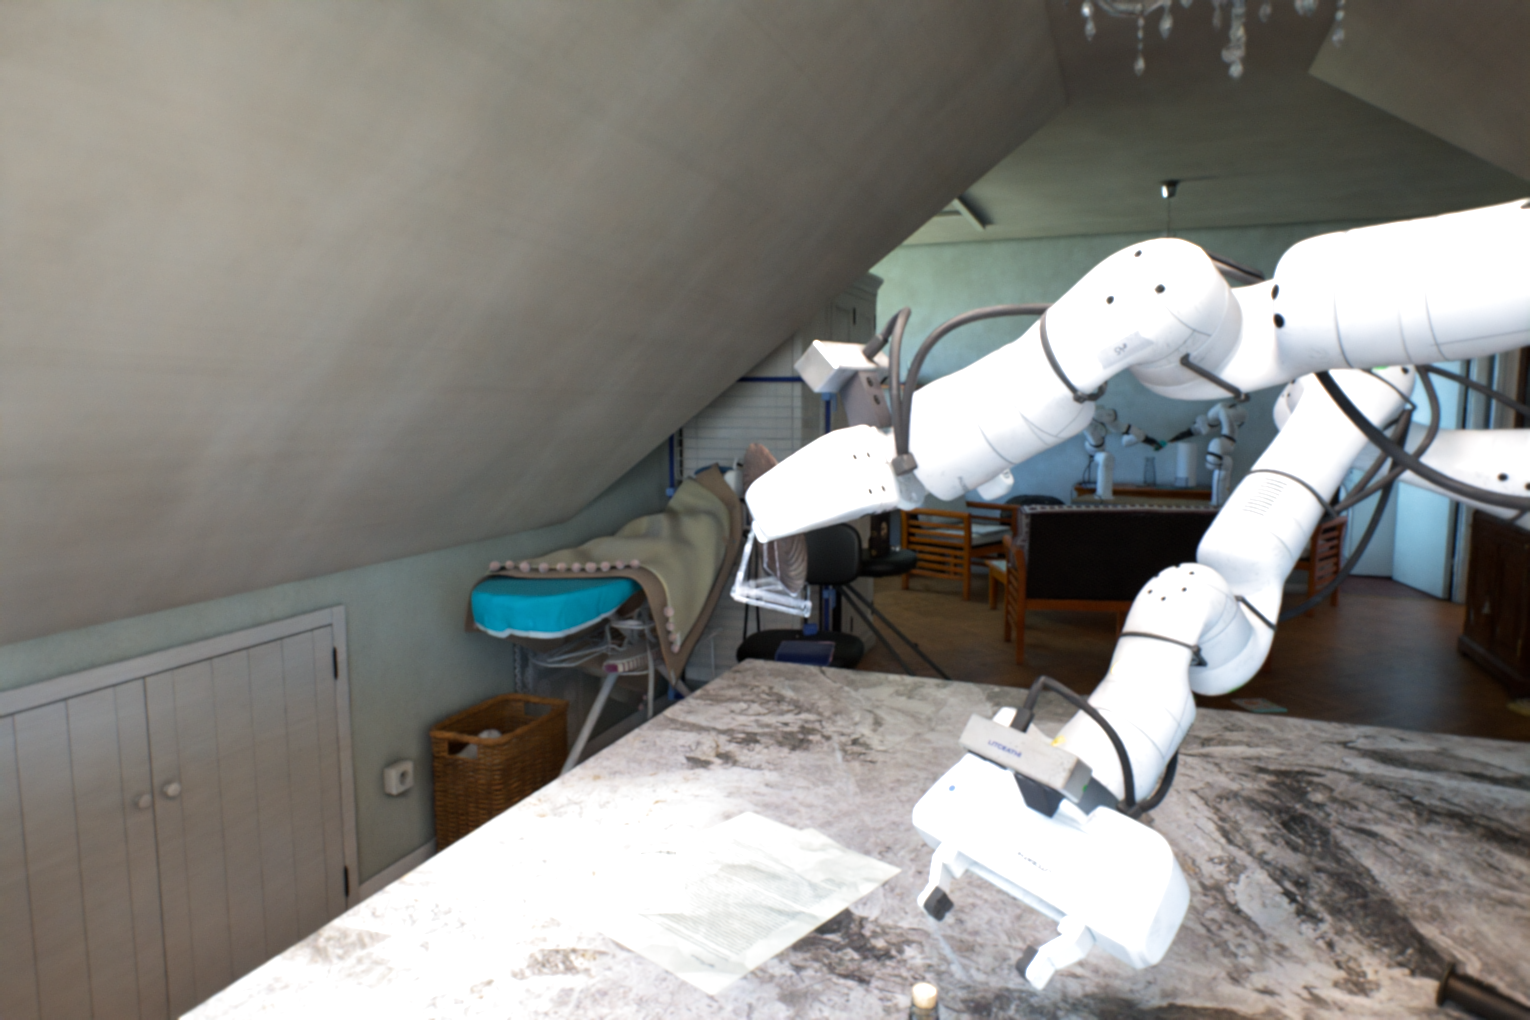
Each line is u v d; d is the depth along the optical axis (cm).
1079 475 716.3
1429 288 44.0
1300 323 48.0
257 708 223.1
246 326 154.6
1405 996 78.5
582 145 180.7
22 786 176.0
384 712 262.8
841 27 214.7
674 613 290.9
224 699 214.8
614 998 78.3
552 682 339.4
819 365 63.4
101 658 189.6
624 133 187.2
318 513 215.9
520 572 279.9
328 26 123.5
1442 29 257.8
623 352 266.0
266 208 139.1
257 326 156.3
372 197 152.4
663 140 198.8
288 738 231.7
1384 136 434.9
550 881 97.2
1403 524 707.5
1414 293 44.4
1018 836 67.8
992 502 741.0
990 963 83.1
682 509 367.3
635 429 320.3
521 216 184.2
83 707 185.8
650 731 140.9
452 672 288.7
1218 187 540.3
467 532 285.8
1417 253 44.5
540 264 201.9
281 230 144.3
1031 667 488.4
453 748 287.1
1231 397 674.8
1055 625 578.5
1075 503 638.7
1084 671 481.3
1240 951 84.9
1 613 165.9
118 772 192.8
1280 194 558.9
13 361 128.6
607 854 102.9
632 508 388.8
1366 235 46.9
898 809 114.2
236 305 149.5
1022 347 57.9
